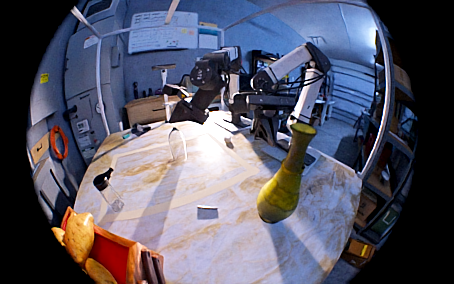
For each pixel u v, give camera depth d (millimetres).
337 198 223
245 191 313
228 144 556
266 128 294
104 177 186
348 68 2602
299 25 1795
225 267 128
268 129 292
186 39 1234
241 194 304
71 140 488
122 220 183
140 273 52
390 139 211
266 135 309
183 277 99
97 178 173
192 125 780
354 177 268
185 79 1392
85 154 617
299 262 106
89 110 570
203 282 94
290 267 103
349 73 2694
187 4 976
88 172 291
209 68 250
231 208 264
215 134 654
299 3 255
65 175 305
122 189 276
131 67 1037
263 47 1898
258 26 1655
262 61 1921
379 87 371
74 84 386
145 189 297
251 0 1261
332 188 264
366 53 1090
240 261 139
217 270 122
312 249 123
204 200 286
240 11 1368
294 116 426
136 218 203
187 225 216
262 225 213
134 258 66
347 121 3357
